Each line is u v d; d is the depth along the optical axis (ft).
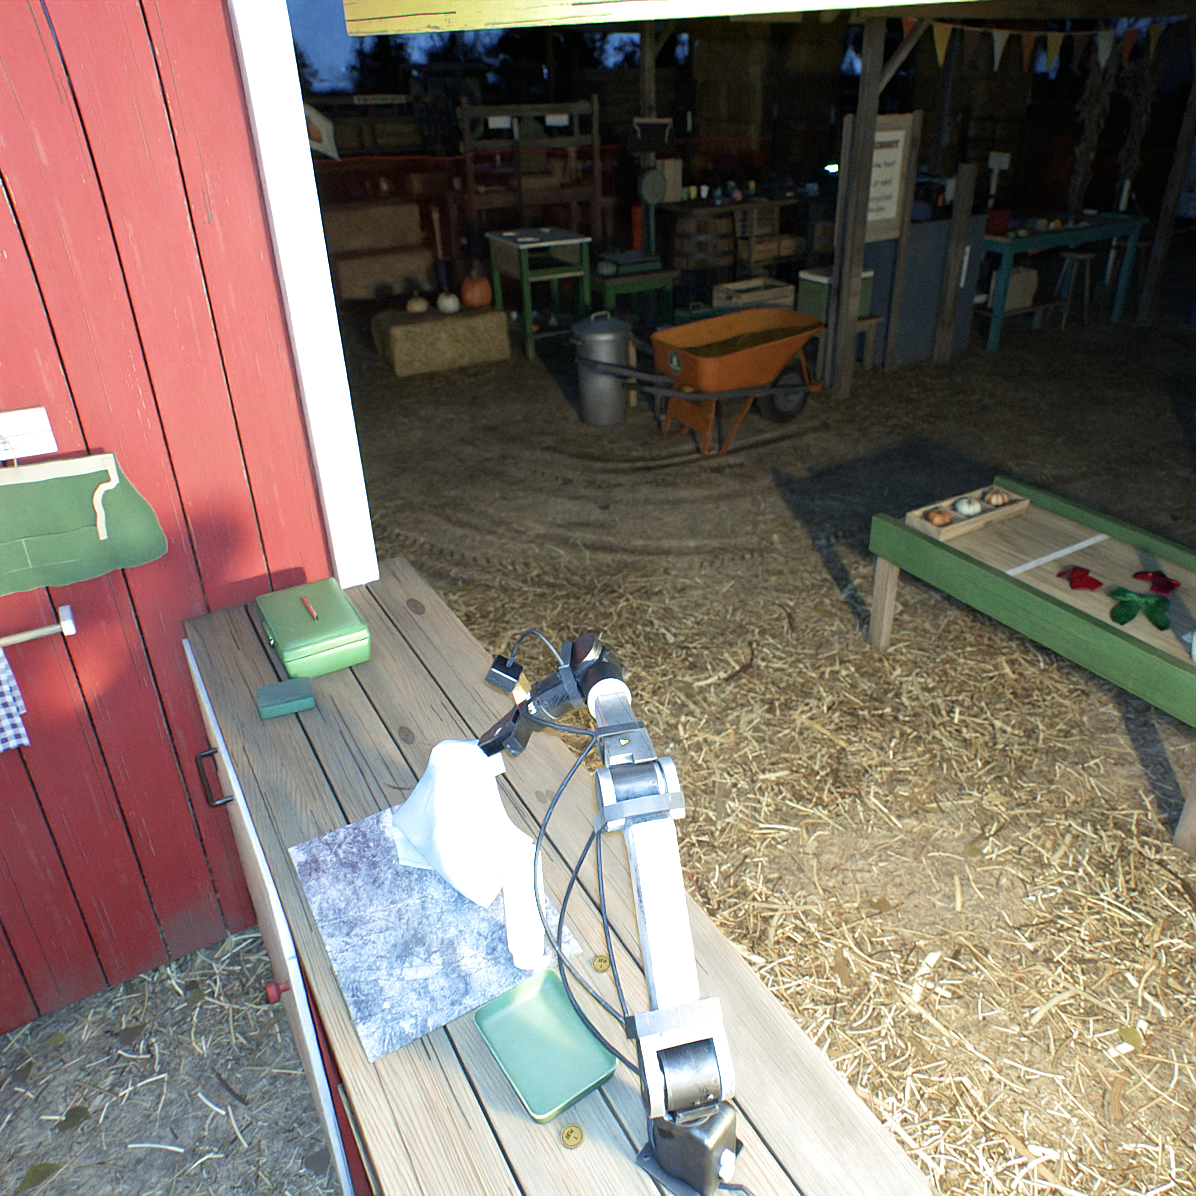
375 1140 3.495
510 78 66.782
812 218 26.743
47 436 5.817
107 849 7.091
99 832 7.007
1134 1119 6.682
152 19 5.393
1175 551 10.547
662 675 11.448
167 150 5.647
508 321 24.607
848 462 17.534
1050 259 34.572
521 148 29.433
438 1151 3.458
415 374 22.561
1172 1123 6.667
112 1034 7.310
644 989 4.044
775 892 8.468
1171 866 8.739
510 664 4.346
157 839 7.277
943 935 8.061
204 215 5.873
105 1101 6.858
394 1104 3.614
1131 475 16.845
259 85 5.633
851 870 8.697
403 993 4.032
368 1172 4.983
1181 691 8.514
